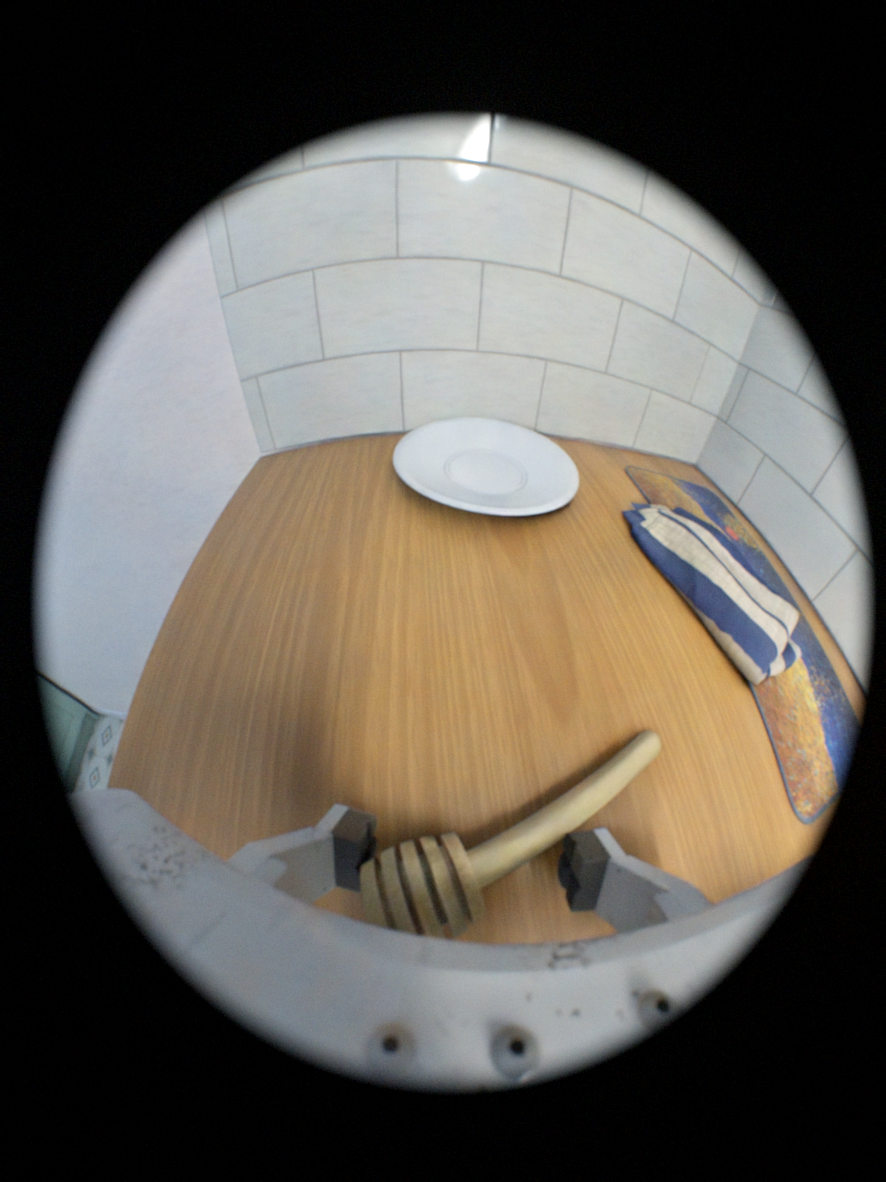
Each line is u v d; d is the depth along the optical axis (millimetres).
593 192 112
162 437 203
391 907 51
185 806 75
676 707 113
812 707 102
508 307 192
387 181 108
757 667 107
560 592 153
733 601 129
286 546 166
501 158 99
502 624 139
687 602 154
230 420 221
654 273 155
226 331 161
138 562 303
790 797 75
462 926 53
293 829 81
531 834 72
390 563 159
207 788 82
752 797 81
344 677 119
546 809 80
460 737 107
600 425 280
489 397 254
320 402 232
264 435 239
